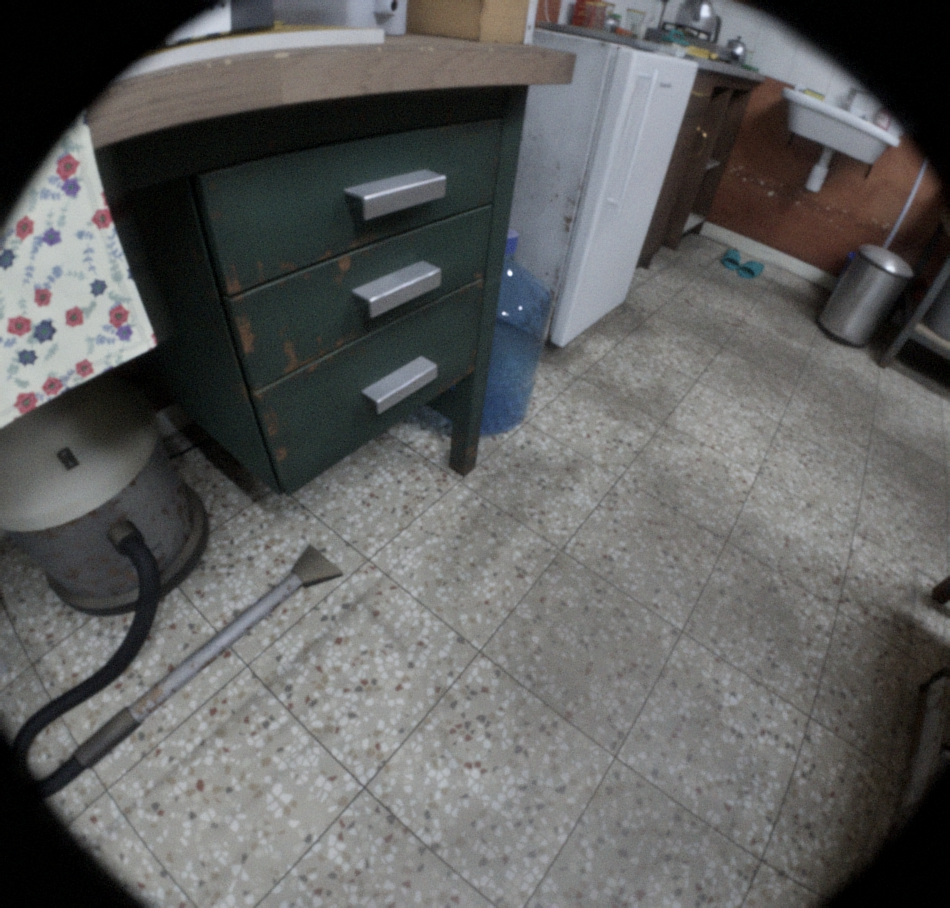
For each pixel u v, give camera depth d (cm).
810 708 86.7
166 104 26.8
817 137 171.9
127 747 69.5
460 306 77.1
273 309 49.3
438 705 81.4
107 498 64.6
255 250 43.8
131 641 70.7
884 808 73.6
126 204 47.3
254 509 103.8
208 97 28.8
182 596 88.4
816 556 112.6
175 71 25.8
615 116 104.1
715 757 79.6
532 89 111.4
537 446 127.2
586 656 90.2
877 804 74.2
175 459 110.4
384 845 66.4
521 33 55.2
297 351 55.1
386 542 102.1
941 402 174.2
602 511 114.6
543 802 72.8
